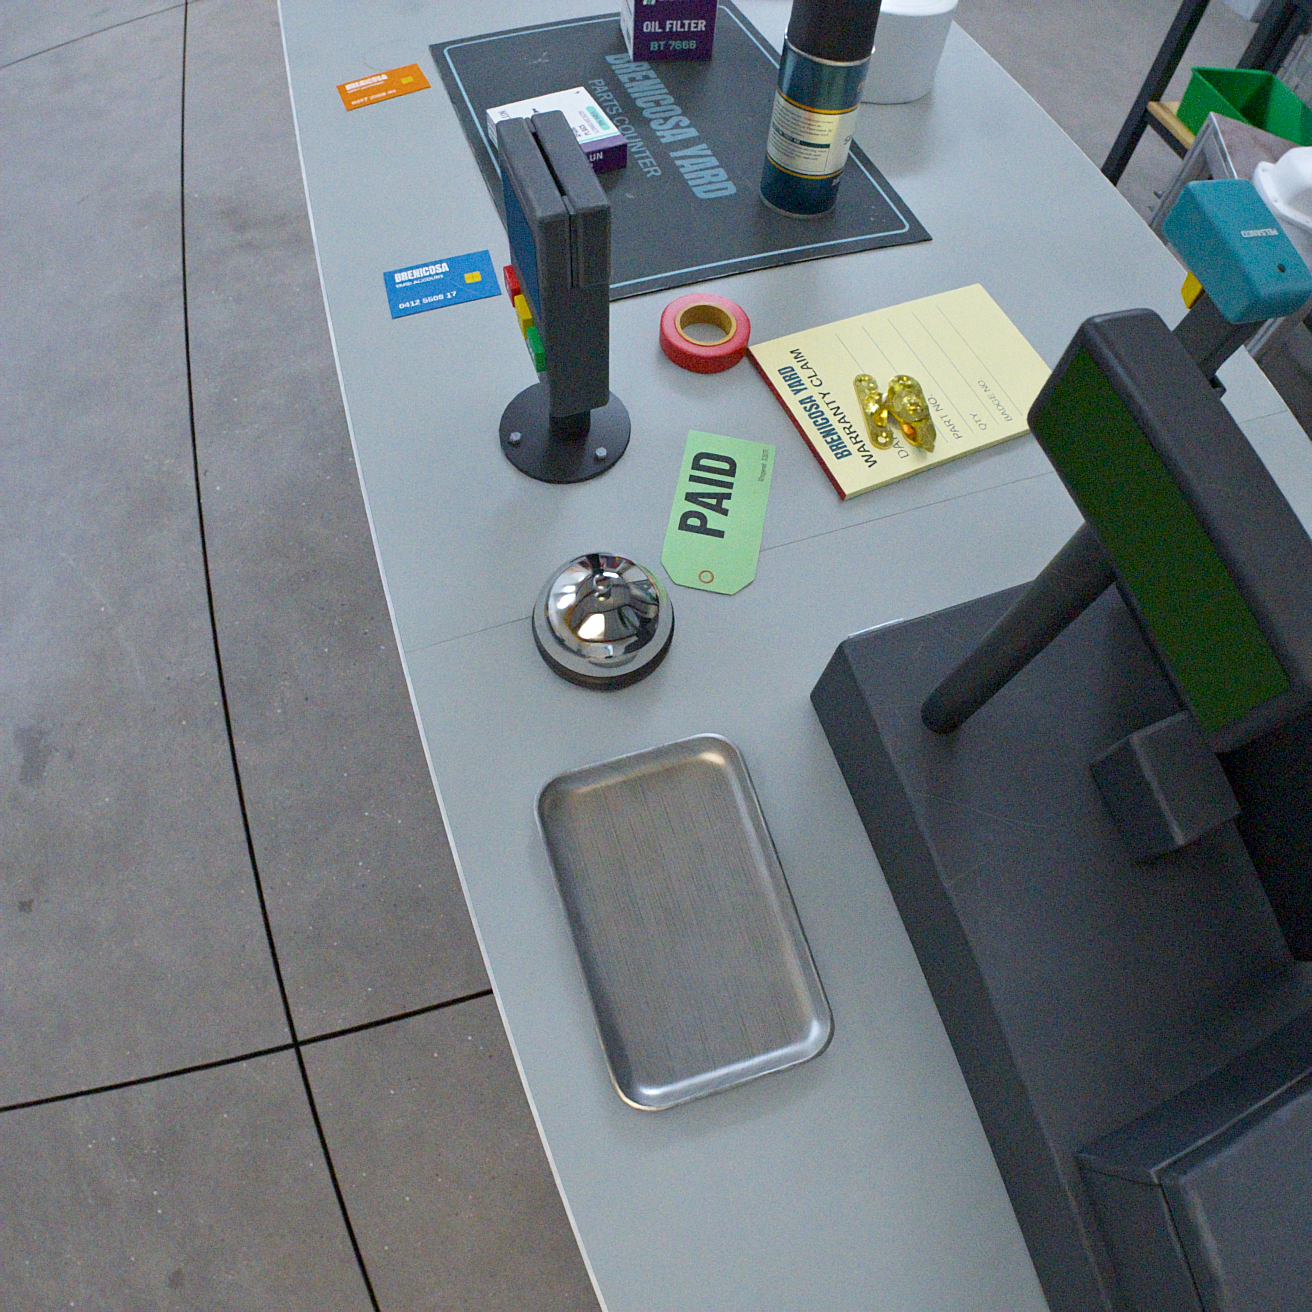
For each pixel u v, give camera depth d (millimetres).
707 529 576
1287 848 360
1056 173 760
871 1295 397
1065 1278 361
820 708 514
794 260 680
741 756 501
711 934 473
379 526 571
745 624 552
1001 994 386
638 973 464
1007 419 617
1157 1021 380
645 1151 428
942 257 695
